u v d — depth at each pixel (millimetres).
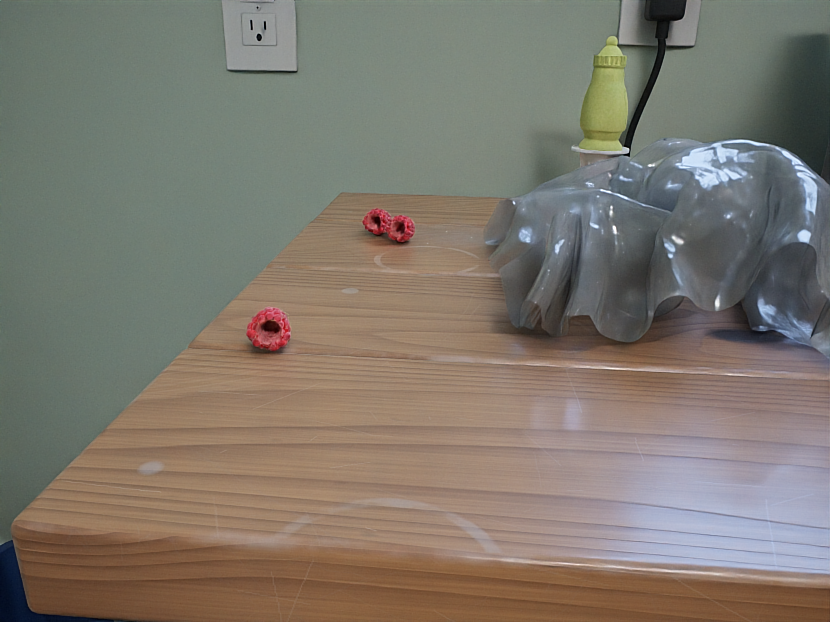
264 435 246
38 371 826
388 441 244
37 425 853
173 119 706
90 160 729
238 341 326
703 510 210
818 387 291
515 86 668
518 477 225
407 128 691
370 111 688
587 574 188
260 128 702
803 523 205
